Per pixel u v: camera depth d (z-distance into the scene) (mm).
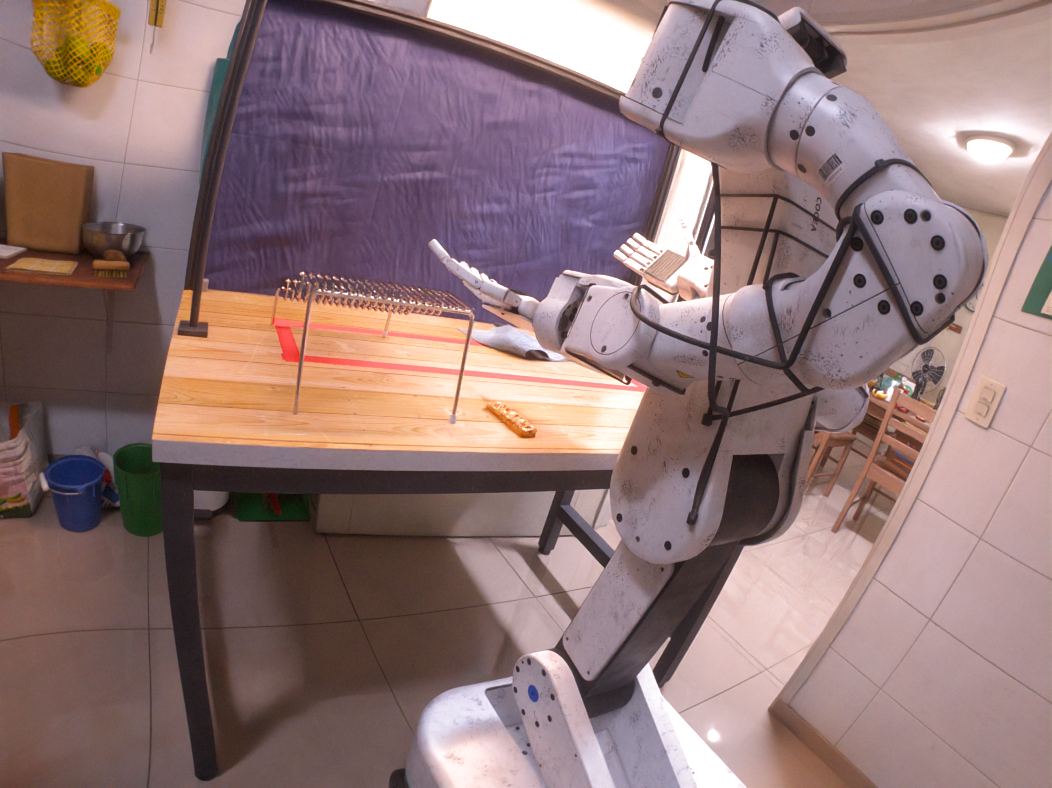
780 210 563
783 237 570
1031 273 1014
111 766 855
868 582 1326
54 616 1092
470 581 1844
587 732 753
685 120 417
